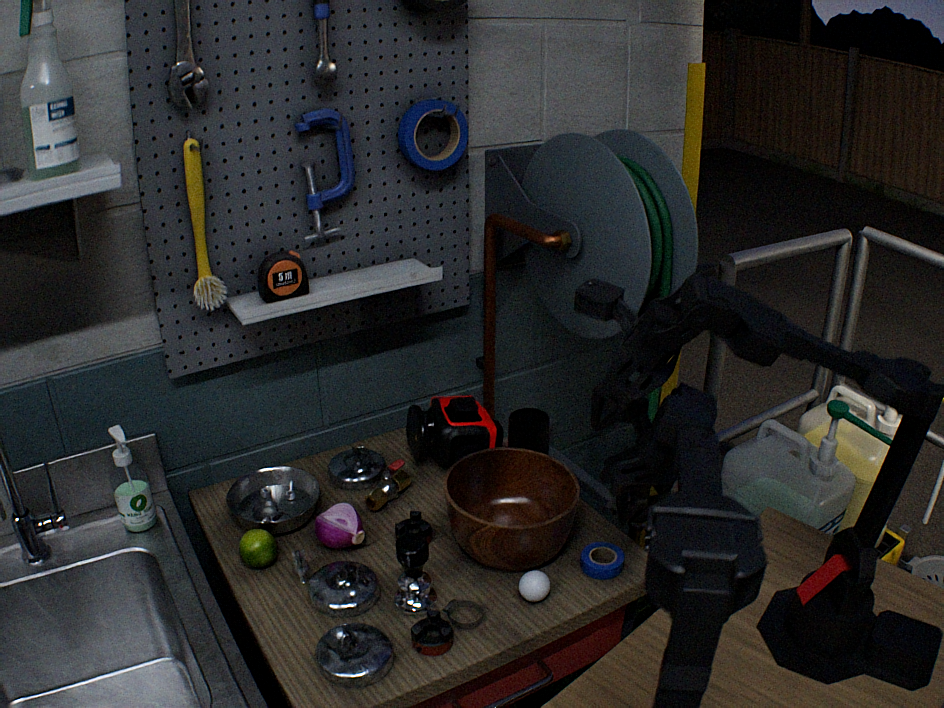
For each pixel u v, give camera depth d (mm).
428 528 1117
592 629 1074
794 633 1024
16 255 946
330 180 1148
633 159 1194
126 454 1055
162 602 1097
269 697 1450
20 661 1006
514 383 1544
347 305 1250
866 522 947
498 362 1501
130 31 895
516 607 1010
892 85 8728
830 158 10004
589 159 1136
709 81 10981
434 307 1343
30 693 1030
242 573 1060
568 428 1681
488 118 1278
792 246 1778
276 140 1076
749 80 10872
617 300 858
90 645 1069
